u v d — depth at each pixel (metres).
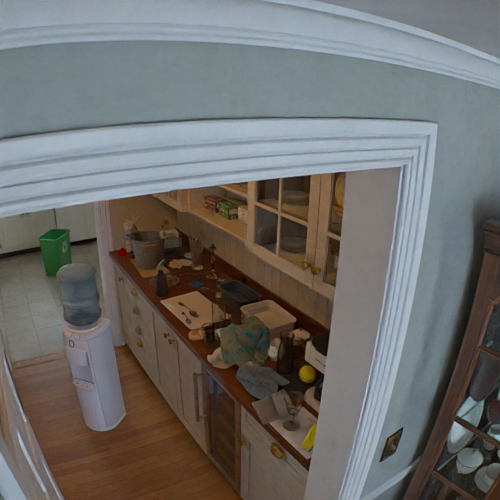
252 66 0.567
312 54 0.613
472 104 0.891
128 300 3.229
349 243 0.967
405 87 0.746
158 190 0.552
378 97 0.715
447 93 0.824
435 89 0.798
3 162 0.419
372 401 1.017
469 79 0.849
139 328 3.087
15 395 1.296
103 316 4.169
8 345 3.536
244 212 2.428
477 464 1.206
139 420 2.831
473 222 1.044
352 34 0.617
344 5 0.519
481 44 0.658
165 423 2.824
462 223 1.010
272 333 2.230
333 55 0.635
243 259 2.808
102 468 2.365
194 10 0.475
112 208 3.303
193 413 2.487
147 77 0.495
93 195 0.495
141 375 3.325
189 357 2.334
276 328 2.229
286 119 0.606
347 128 0.672
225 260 3.020
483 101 0.917
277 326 2.221
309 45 0.594
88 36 0.433
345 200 0.961
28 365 3.291
